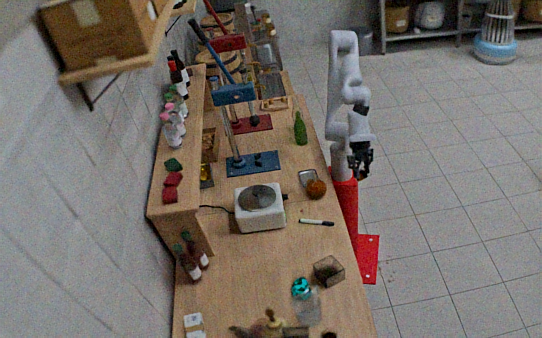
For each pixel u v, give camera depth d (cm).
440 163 293.3
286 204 171.3
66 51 90.7
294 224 162.1
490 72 381.1
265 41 336.4
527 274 208.0
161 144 165.1
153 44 98.8
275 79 329.6
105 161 115.8
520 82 359.9
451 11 456.1
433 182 279.8
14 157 72.3
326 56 453.4
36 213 76.2
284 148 200.3
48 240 78.3
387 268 232.7
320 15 457.4
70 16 84.7
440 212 257.8
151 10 106.7
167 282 146.6
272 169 188.6
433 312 204.2
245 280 144.9
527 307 192.1
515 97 342.1
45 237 77.4
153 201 139.4
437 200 266.3
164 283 143.0
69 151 95.3
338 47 158.4
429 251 236.1
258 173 189.1
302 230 159.0
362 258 240.2
